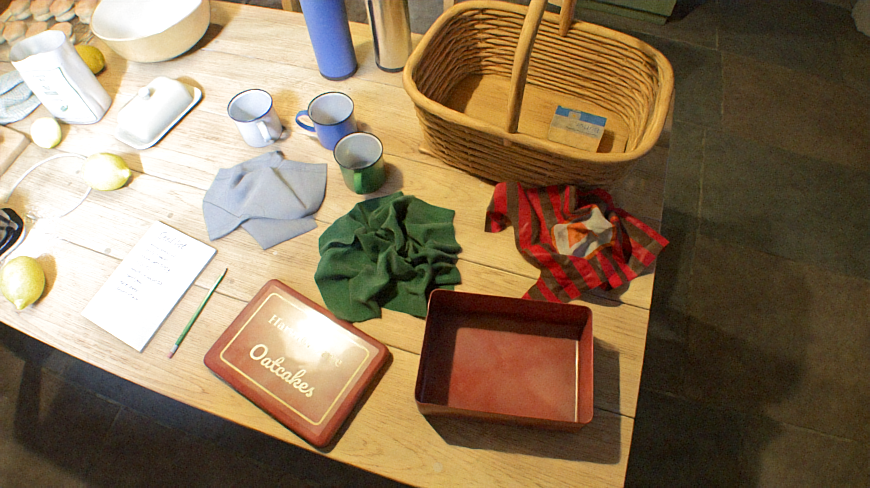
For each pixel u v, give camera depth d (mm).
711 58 2270
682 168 1937
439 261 830
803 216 1832
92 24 1003
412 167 956
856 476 1365
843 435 1428
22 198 921
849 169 1953
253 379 729
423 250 807
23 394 1471
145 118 949
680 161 1954
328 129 917
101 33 1027
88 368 1523
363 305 803
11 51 862
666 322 1619
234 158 966
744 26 2407
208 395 738
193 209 906
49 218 890
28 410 1446
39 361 1529
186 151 976
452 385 748
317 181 929
